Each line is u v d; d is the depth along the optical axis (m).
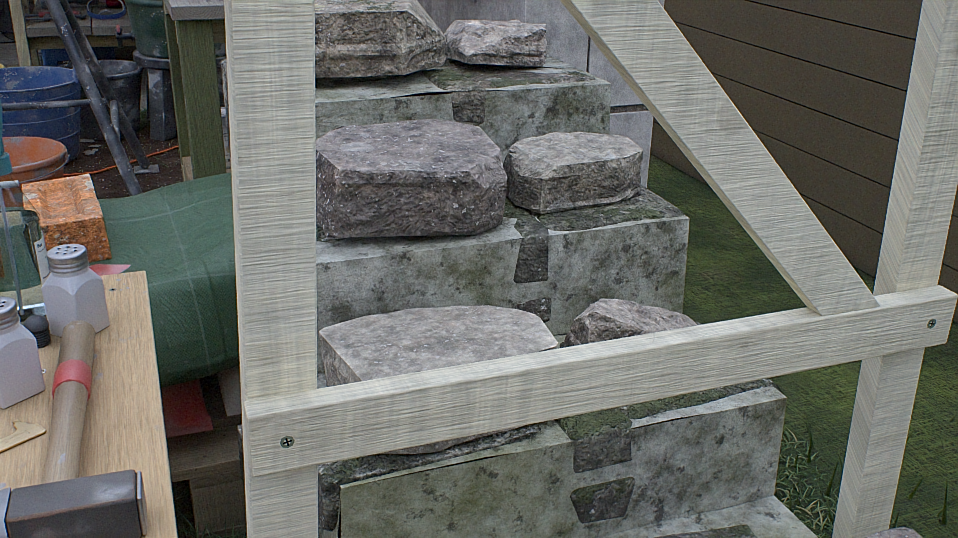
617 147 0.982
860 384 0.786
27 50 3.945
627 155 0.965
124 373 0.951
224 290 1.383
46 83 3.375
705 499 0.865
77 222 1.398
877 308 0.703
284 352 0.563
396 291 0.870
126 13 4.294
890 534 0.722
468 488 0.760
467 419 0.606
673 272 0.977
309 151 0.520
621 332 0.855
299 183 0.525
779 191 0.627
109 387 0.925
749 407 0.839
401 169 0.847
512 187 0.968
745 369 0.678
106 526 0.706
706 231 2.813
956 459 1.755
